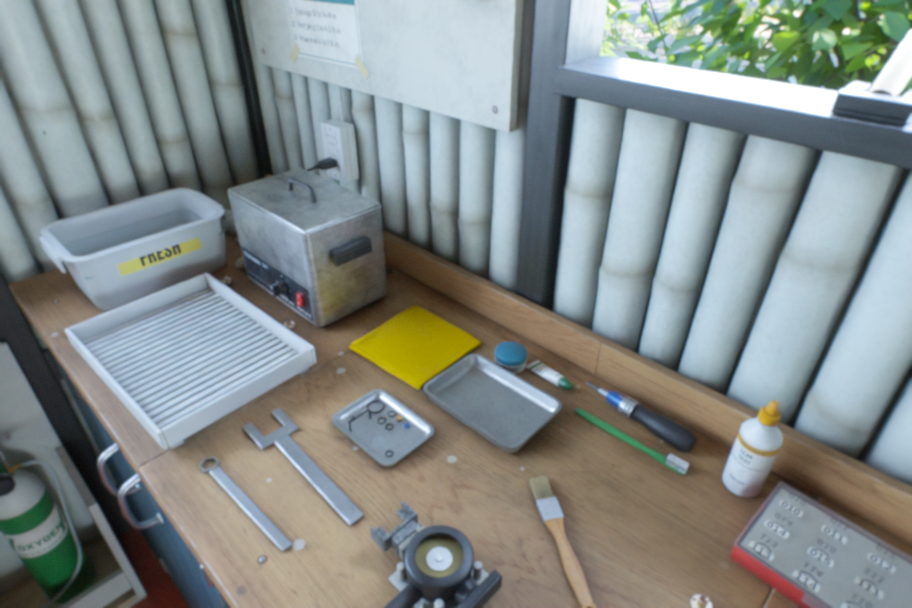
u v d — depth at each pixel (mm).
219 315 1071
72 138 1230
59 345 1028
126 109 1284
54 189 1260
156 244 1117
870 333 672
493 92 885
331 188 1098
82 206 1294
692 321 915
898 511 693
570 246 936
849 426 732
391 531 715
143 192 1398
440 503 749
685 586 656
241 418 877
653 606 636
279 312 1116
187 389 903
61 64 1187
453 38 898
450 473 790
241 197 1065
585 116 821
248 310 1061
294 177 1145
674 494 761
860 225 639
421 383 930
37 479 1313
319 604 638
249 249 1128
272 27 1239
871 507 714
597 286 971
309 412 888
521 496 758
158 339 1013
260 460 809
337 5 1059
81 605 1370
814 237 670
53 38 1157
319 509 741
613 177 862
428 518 730
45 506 1321
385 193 1237
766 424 700
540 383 945
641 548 695
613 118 805
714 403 816
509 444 801
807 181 722
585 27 800
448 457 814
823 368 742
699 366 851
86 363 986
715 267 780
